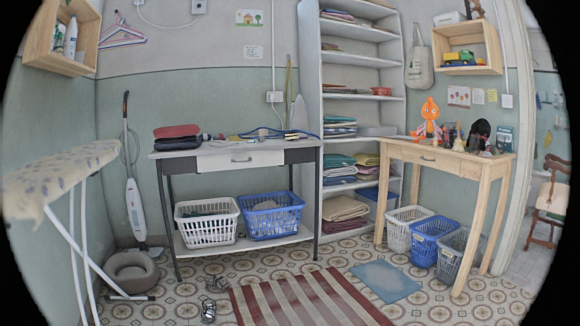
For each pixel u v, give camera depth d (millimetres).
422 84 1689
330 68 2056
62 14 757
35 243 604
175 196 1835
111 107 1563
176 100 1729
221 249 1552
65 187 457
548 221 1342
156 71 1640
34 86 659
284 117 2017
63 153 806
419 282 1319
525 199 1034
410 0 1688
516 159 1060
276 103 1977
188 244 1585
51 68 755
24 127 606
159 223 1820
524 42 843
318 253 1808
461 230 1402
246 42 1820
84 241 732
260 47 1860
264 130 1859
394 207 2139
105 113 1553
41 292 530
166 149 1325
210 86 1794
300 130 1591
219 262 1690
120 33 1374
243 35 1802
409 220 1955
